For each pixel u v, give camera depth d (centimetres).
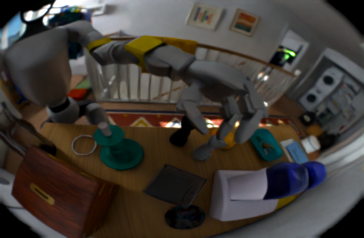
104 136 17.4
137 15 107.9
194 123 15.5
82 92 127.3
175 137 29.2
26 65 12.5
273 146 35.1
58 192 8.0
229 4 93.1
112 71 167.3
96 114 48.2
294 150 35.5
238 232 12.7
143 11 102.9
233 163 30.0
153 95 263.3
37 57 13.9
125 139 29.1
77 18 44.8
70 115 38.0
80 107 43.6
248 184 15.7
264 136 39.3
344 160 40.5
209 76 14.4
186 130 26.5
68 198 8.0
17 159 50.0
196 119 15.4
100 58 22.0
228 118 19.9
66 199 7.7
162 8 102.1
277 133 42.7
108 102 142.0
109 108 135.1
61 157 21.2
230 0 84.7
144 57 15.3
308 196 17.4
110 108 135.4
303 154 34.6
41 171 9.1
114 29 122.4
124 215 15.2
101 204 12.1
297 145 37.9
